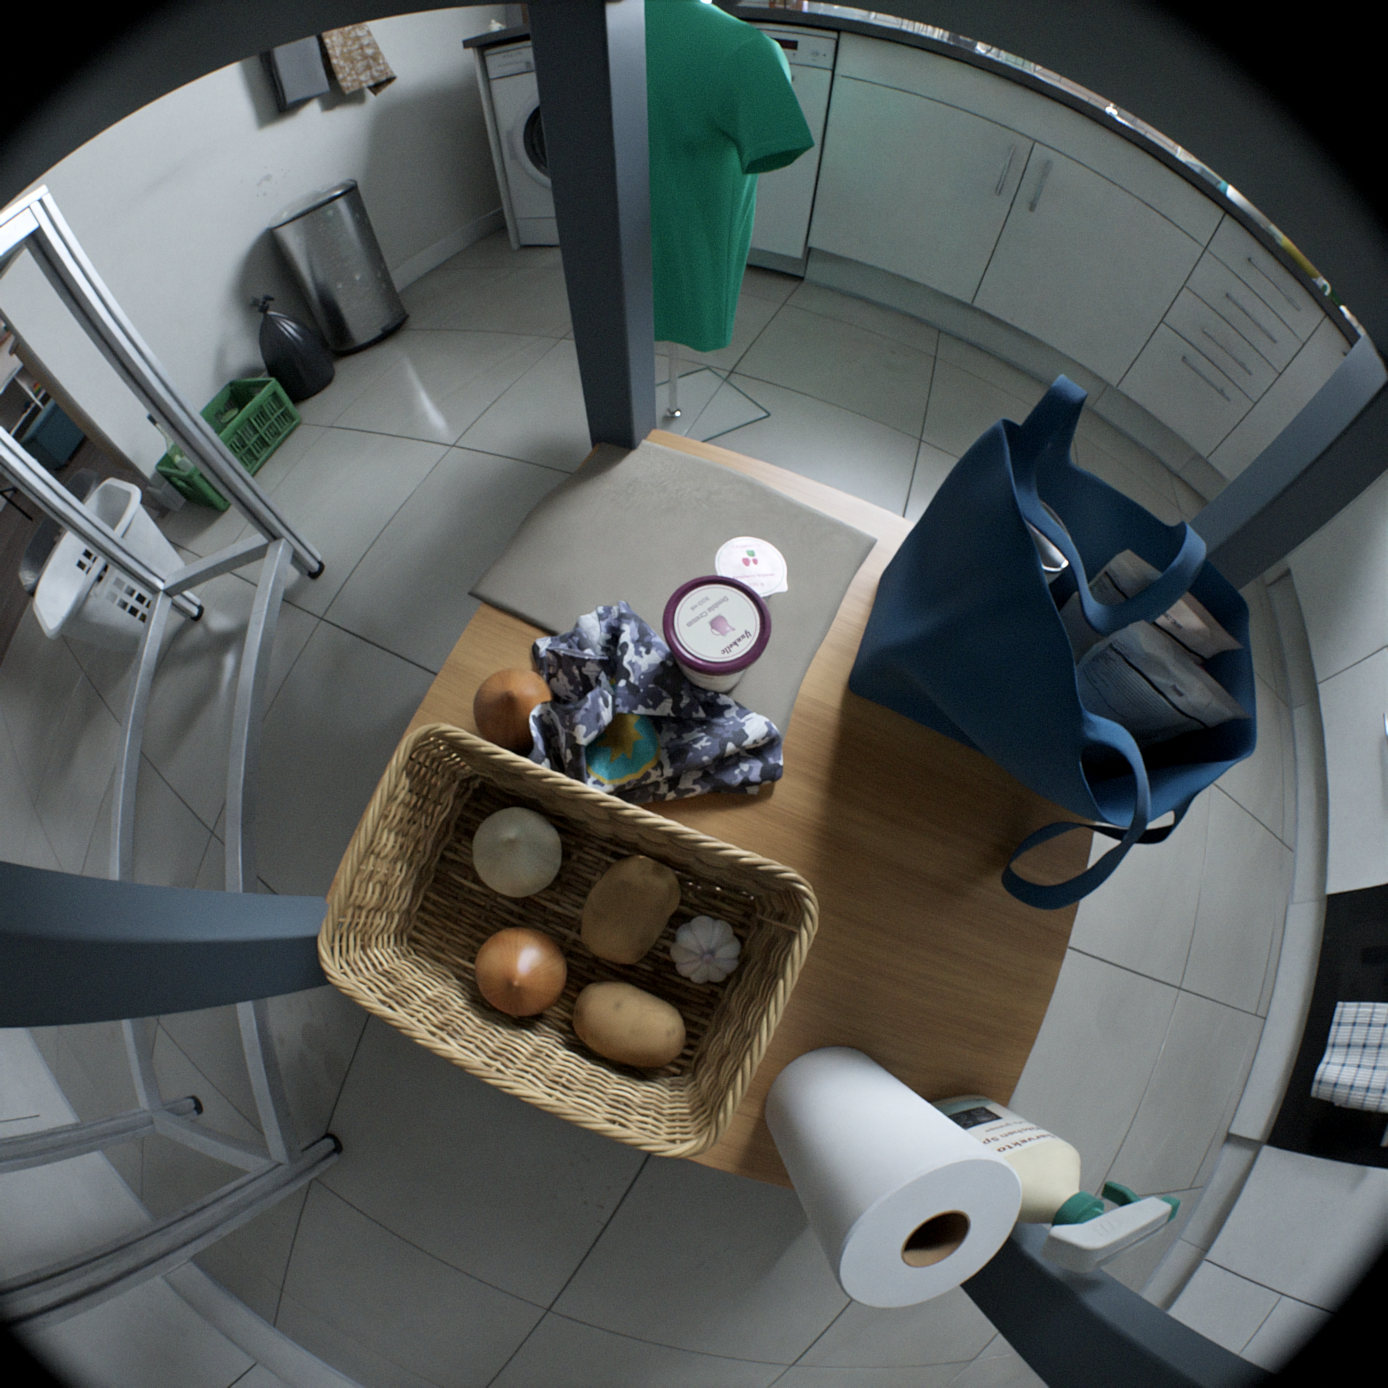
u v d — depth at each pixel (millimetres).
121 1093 491
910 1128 209
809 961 404
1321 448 110
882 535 532
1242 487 220
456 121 811
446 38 438
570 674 433
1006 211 609
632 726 429
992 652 304
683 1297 459
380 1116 554
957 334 1075
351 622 794
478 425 934
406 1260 464
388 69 408
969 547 309
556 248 1259
